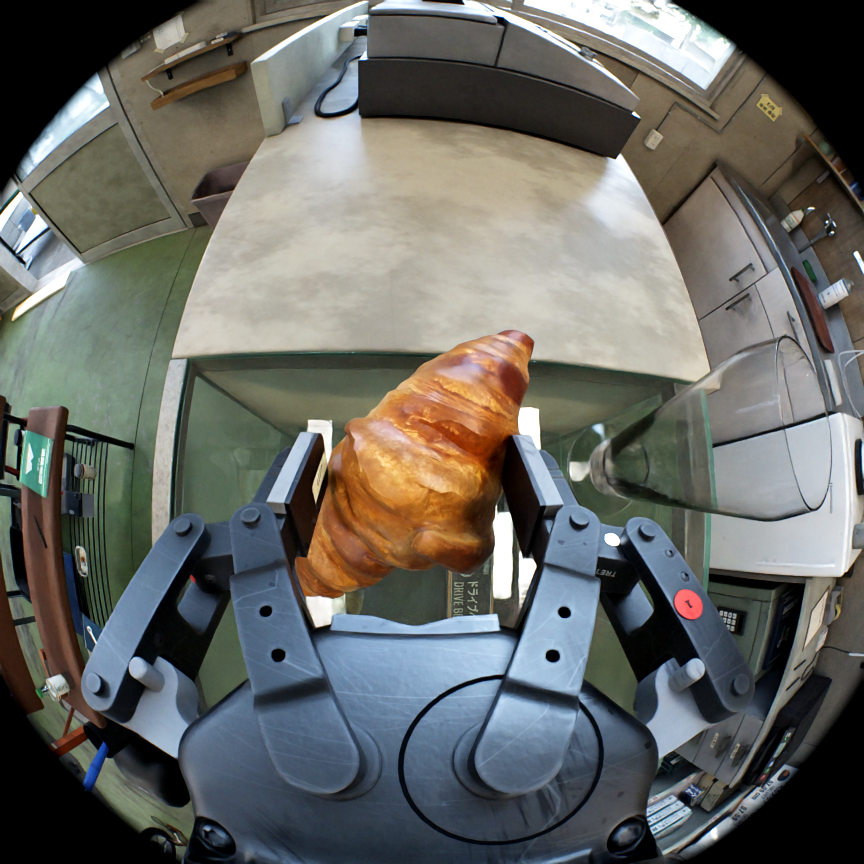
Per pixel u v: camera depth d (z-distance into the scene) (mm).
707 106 466
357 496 108
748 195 679
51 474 547
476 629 56
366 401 356
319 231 252
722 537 917
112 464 980
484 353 118
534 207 284
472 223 269
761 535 728
